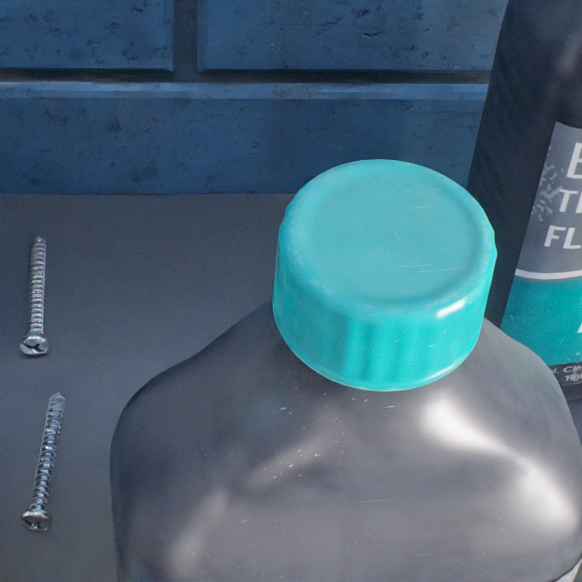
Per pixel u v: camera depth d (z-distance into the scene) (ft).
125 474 1.030
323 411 0.916
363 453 0.922
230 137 1.851
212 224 1.873
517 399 0.987
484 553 1.007
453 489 0.972
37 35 1.705
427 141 1.874
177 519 0.977
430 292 0.842
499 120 1.469
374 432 0.915
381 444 0.919
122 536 1.028
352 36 1.729
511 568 1.027
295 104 1.811
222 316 1.784
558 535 1.023
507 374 0.993
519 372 1.017
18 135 1.831
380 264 0.853
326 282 0.842
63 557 1.573
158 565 0.992
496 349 0.999
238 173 1.904
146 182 1.909
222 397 0.970
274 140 1.859
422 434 0.923
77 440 1.664
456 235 0.870
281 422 0.930
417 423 0.919
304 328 0.869
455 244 0.866
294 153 1.879
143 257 1.834
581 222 1.452
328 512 0.967
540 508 1.004
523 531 1.006
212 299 1.799
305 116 1.828
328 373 0.880
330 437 0.919
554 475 1.006
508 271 1.539
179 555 0.982
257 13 1.695
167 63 1.750
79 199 1.888
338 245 0.860
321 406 0.915
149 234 1.858
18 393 1.699
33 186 1.904
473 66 1.776
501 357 0.999
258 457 0.939
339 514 0.969
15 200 1.881
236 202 1.899
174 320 1.776
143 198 1.895
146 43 1.722
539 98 1.364
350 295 0.837
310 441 0.923
